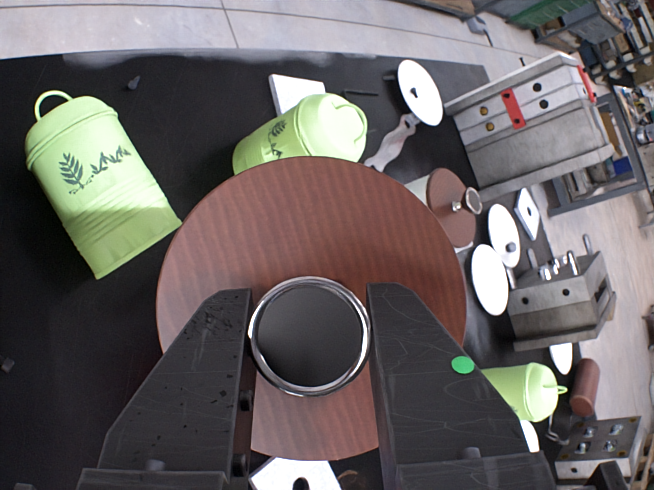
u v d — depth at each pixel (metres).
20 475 0.391
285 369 0.150
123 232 0.434
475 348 0.965
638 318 5.561
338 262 0.181
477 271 1.021
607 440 1.096
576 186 3.779
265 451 0.185
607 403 4.083
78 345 0.467
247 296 0.162
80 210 0.424
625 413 4.468
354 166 0.179
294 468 0.595
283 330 0.149
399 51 2.865
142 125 0.577
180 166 0.602
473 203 0.670
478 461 0.103
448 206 0.685
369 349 0.149
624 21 5.531
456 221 0.691
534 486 0.096
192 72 0.647
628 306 5.277
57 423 0.431
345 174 0.179
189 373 0.135
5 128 0.457
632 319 5.312
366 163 0.855
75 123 0.416
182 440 0.117
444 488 0.098
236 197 0.179
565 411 1.220
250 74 0.721
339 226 0.180
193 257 0.180
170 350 0.143
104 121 0.437
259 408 0.184
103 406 0.468
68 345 0.460
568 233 4.184
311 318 0.149
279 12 2.200
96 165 0.424
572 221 4.351
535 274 1.142
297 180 0.179
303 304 0.148
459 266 0.182
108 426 0.466
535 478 0.098
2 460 0.383
